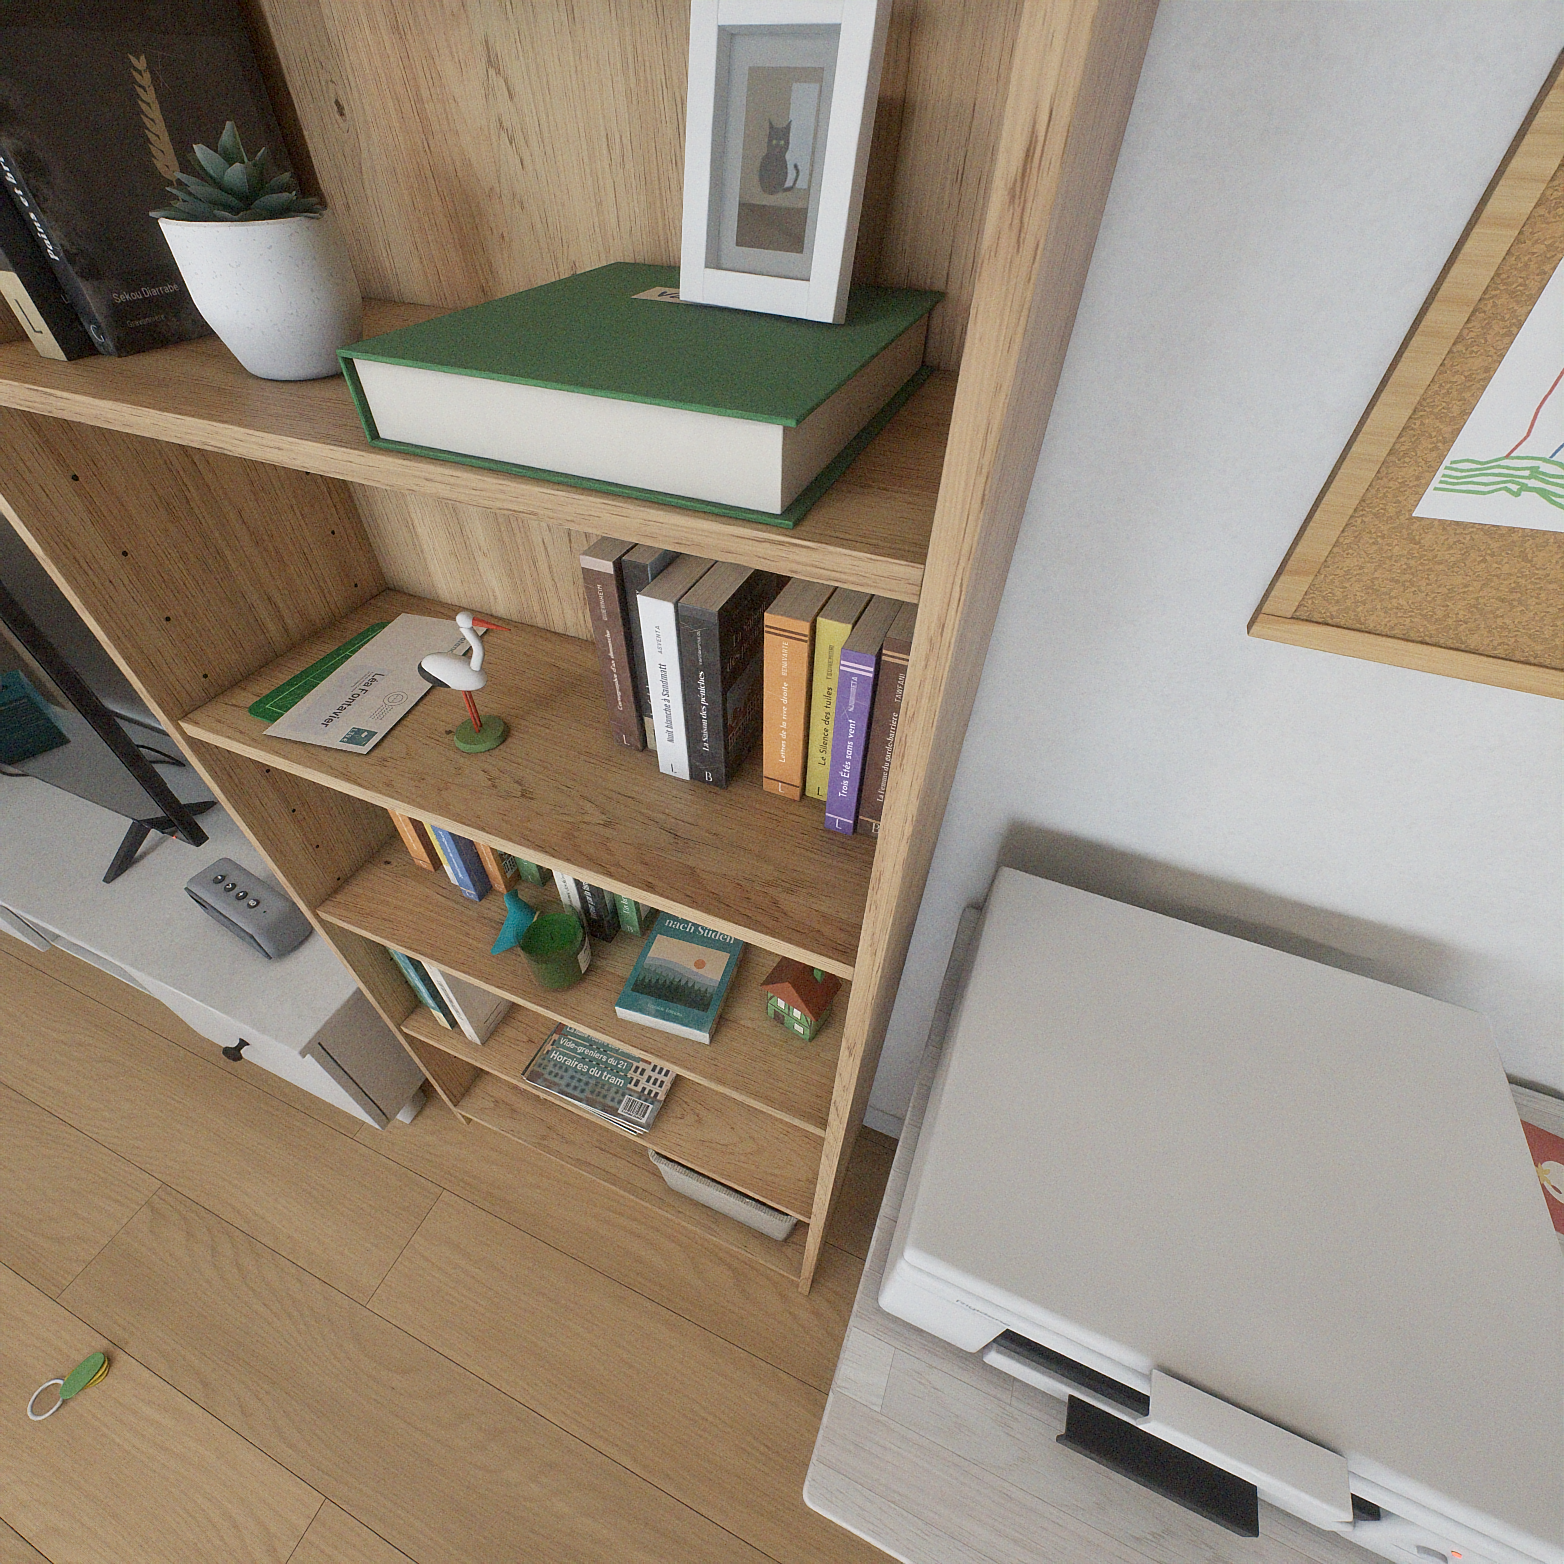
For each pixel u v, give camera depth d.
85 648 1.412
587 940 0.822
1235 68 0.376
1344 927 0.692
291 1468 1.050
